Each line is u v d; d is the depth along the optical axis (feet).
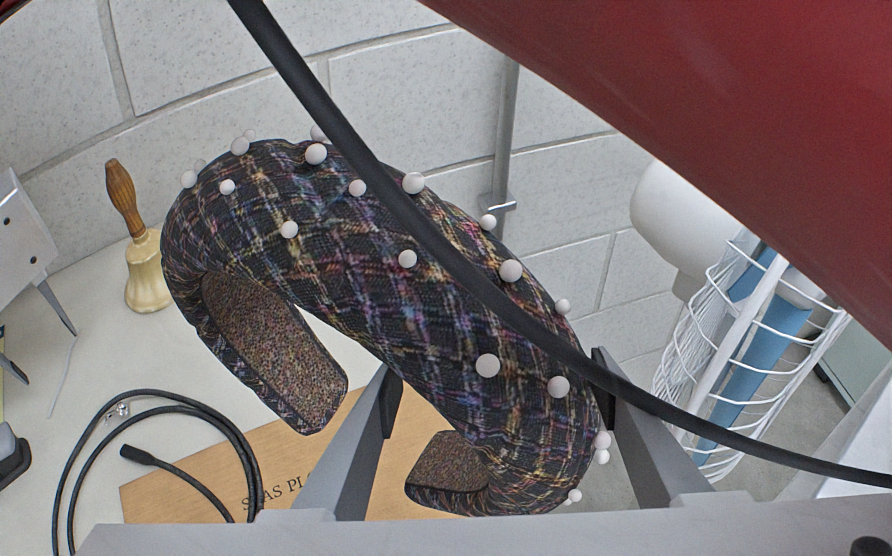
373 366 1.769
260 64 1.656
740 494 0.391
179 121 1.639
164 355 1.666
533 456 0.633
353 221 0.493
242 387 1.667
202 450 1.544
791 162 0.201
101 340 1.646
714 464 1.465
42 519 1.354
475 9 0.207
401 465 1.632
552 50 0.211
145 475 1.476
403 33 1.867
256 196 0.489
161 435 1.553
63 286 1.709
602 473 4.999
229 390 1.656
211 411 1.592
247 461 1.538
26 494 1.370
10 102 1.118
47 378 1.546
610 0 0.172
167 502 1.458
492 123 2.413
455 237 0.530
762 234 0.271
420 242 0.367
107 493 1.441
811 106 0.176
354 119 2.062
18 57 1.024
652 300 4.177
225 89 1.663
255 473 1.526
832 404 5.678
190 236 0.527
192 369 1.663
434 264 0.516
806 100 0.175
